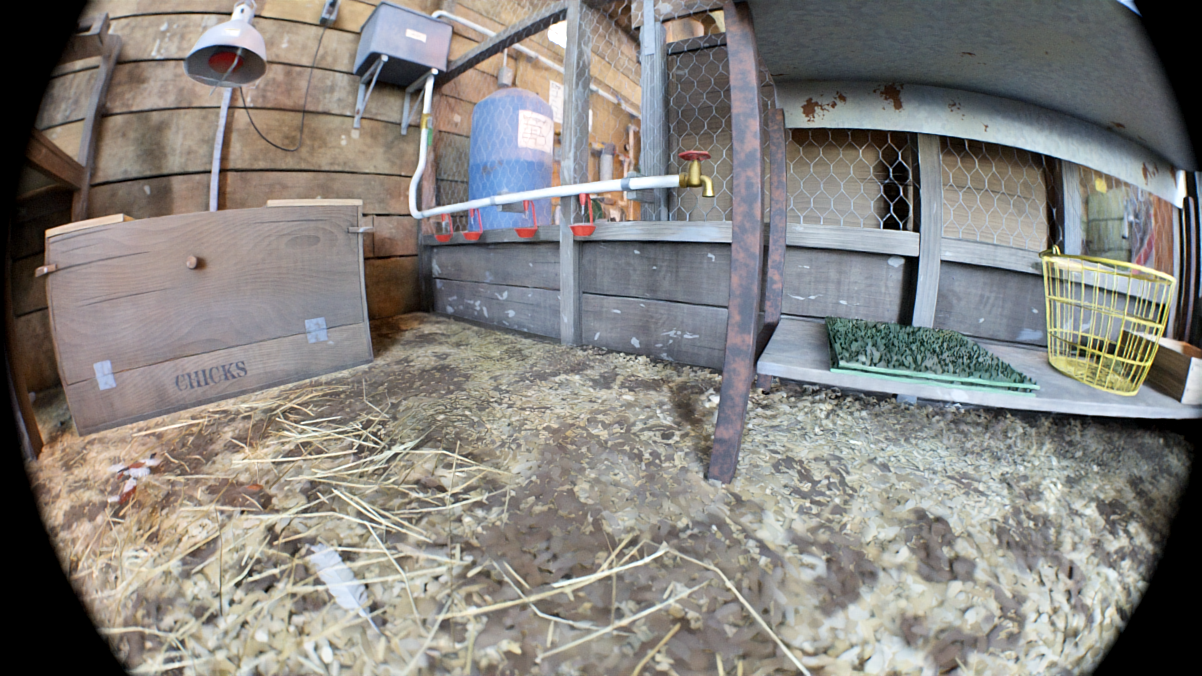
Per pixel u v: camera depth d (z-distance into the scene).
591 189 0.754
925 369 0.281
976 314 0.452
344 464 0.363
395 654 0.144
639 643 0.186
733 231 0.342
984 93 0.322
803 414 0.553
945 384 0.257
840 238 0.571
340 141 1.010
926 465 0.345
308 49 0.775
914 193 0.503
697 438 0.499
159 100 0.340
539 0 1.673
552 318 1.052
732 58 0.305
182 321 0.355
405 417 0.497
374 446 0.414
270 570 0.168
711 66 0.752
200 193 0.590
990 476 0.271
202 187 0.592
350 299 0.704
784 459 0.424
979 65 0.244
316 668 0.097
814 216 0.695
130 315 0.240
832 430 0.468
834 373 0.328
